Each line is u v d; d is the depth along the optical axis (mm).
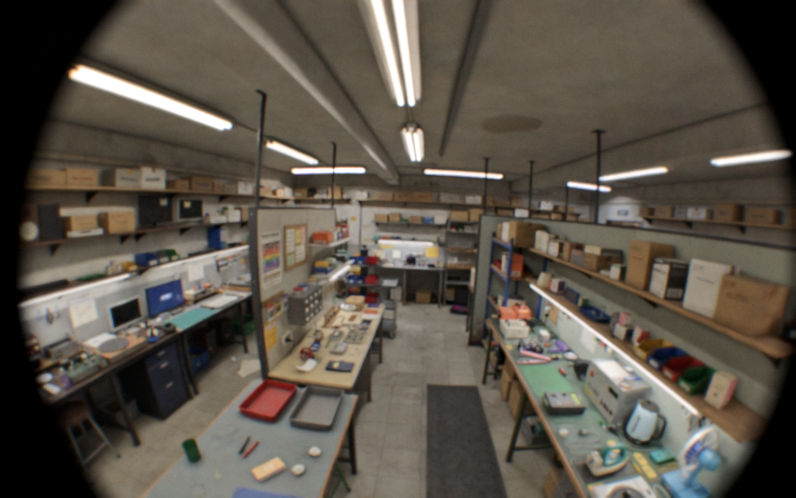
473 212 5972
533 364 2139
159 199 2488
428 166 4976
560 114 1861
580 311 1975
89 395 1604
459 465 2023
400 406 2823
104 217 1811
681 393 874
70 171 1365
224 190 3508
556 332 2735
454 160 4245
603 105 1540
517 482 1806
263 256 1857
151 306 2414
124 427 1614
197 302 3175
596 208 2163
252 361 3406
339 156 4198
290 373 1946
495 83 1521
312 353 2159
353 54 1256
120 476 1287
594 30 838
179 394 2263
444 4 848
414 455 2140
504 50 1139
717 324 757
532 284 2885
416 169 5409
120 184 1855
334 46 1167
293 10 855
